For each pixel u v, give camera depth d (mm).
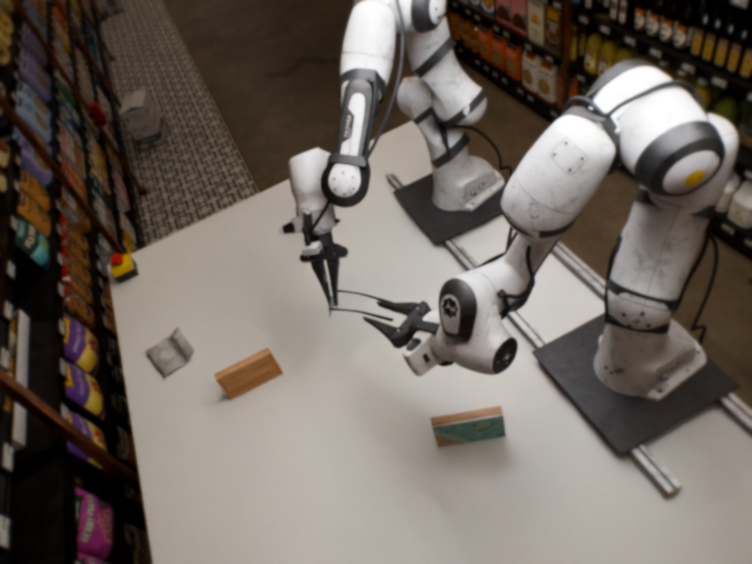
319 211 1257
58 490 1415
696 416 1182
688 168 688
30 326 1814
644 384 1171
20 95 2696
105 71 5308
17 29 2994
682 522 1062
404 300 1579
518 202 812
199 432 1452
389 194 1899
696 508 1071
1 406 1317
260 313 1678
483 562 1097
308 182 1241
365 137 1155
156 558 1259
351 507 1229
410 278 1627
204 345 1647
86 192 2853
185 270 1892
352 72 1160
